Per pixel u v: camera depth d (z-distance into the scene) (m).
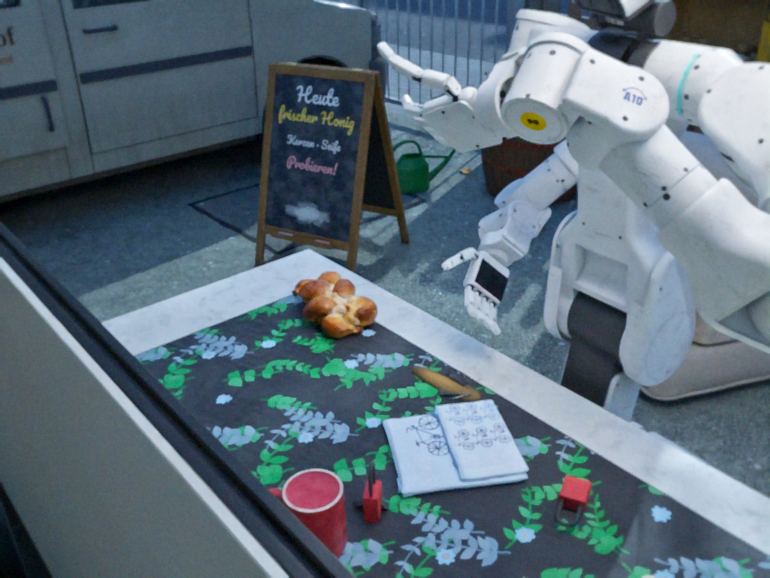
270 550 0.299
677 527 1.038
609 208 1.175
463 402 1.304
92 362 0.424
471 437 1.199
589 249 1.249
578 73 0.770
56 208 4.249
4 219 4.123
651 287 1.168
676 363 1.299
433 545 1.021
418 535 1.038
